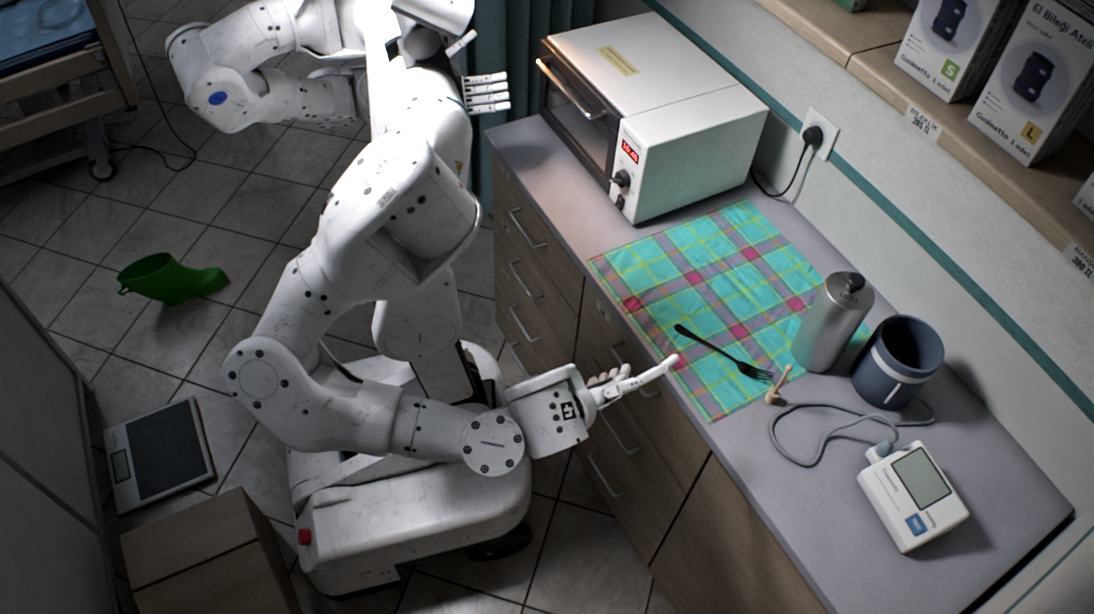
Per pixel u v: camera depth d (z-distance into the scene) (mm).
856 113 1274
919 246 1252
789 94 1416
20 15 2286
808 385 1244
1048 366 1074
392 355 1228
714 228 1476
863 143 1287
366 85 1221
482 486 1612
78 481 1741
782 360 1275
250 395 777
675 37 1529
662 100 1377
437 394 1476
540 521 1952
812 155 1424
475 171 2270
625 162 1380
